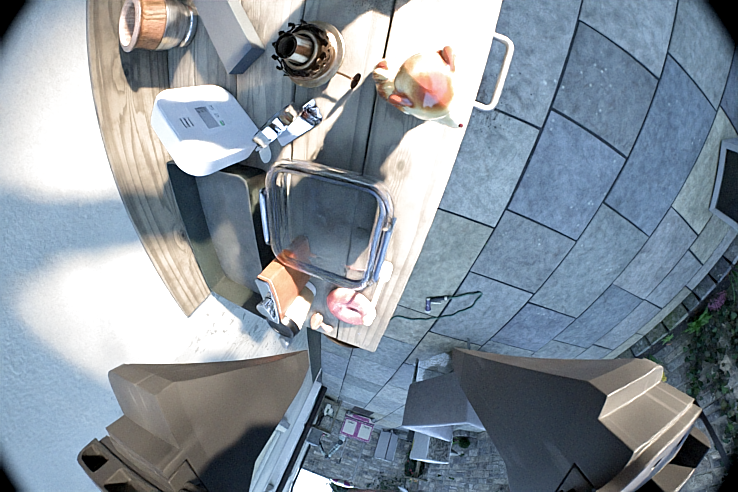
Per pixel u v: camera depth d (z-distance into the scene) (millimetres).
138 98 192
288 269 297
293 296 336
